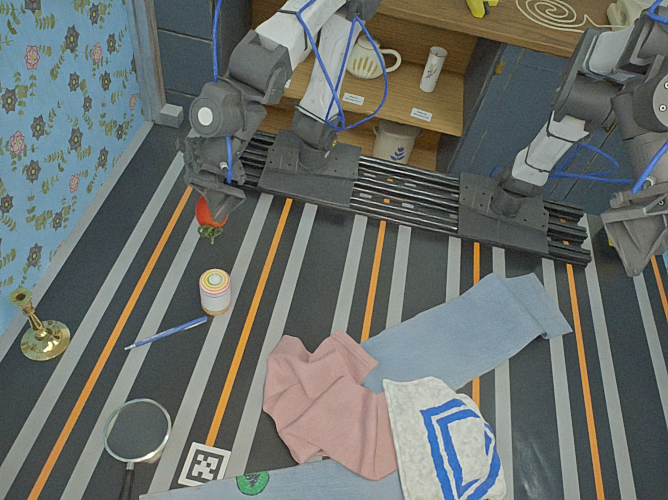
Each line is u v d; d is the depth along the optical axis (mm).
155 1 1688
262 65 739
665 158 556
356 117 2425
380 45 2136
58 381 817
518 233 1123
